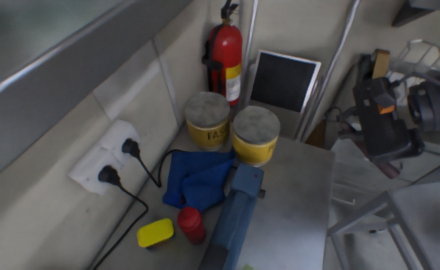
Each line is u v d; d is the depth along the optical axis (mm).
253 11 1011
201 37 810
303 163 781
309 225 655
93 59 117
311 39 1112
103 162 463
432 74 1026
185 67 762
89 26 111
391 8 905
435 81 352
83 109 427
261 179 624
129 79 520
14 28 107
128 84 522
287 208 684
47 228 429
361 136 462
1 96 85
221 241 466
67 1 125
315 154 804
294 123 1614
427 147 834
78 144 440
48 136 378
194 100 748
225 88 951
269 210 679
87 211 519
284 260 599
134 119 583
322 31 1065
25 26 108
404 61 1040
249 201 618
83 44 110
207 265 407
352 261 1381
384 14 929
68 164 432
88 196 508
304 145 827
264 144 660
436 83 352
